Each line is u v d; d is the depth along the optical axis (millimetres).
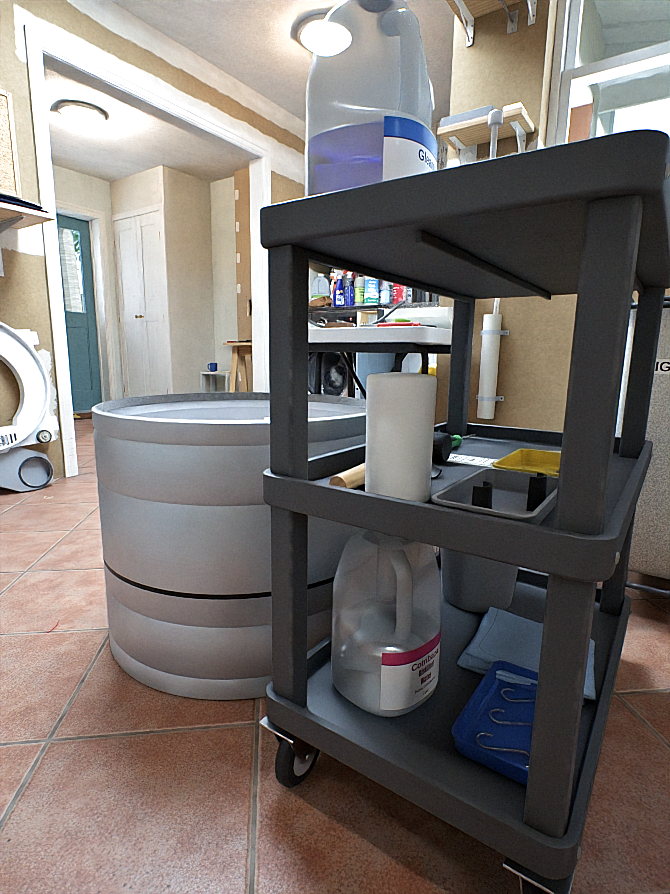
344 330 1561
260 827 707
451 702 757
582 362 434
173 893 619
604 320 420
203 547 901
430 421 624
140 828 702
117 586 1008
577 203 420
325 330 1602
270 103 3531
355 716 725
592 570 445
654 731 900
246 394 1492
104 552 1055
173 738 867
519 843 522
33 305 2417
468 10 1601
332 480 680
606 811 740
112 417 923
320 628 998
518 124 1537
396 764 602
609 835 703
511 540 479
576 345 435
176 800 747
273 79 3254
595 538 441
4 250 2289
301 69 3135
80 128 4016
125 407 1259
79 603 1324
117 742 856
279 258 607
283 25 2717
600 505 444
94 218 5223
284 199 3765
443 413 1911
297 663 712
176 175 4912
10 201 1989
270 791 765
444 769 634
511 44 1594
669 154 408
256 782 781
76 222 5198
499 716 726
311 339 1639
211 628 934
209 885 629
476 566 995
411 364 3804
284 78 3240
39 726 890
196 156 4554
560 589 473
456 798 559
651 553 1240
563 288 937
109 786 769
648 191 391
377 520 565
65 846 675
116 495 960
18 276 2349
